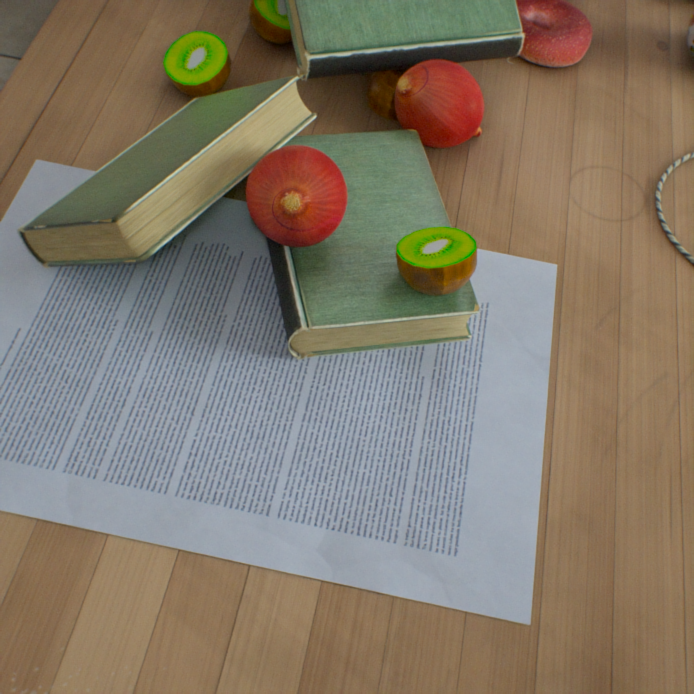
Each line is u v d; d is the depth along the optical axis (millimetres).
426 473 646
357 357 698
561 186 828
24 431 637
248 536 607
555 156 850
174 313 707
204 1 937
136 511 611
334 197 666
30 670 547
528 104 889
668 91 920
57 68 858
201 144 674
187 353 687
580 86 912
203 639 567
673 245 798
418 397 682
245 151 695
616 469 663
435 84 785
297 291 688
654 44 964
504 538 623
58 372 667
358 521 621
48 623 564
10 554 587
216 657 561
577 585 609
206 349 690
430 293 675
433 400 682
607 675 576
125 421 649
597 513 641
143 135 817
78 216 659
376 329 688
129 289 716
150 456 635
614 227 804
